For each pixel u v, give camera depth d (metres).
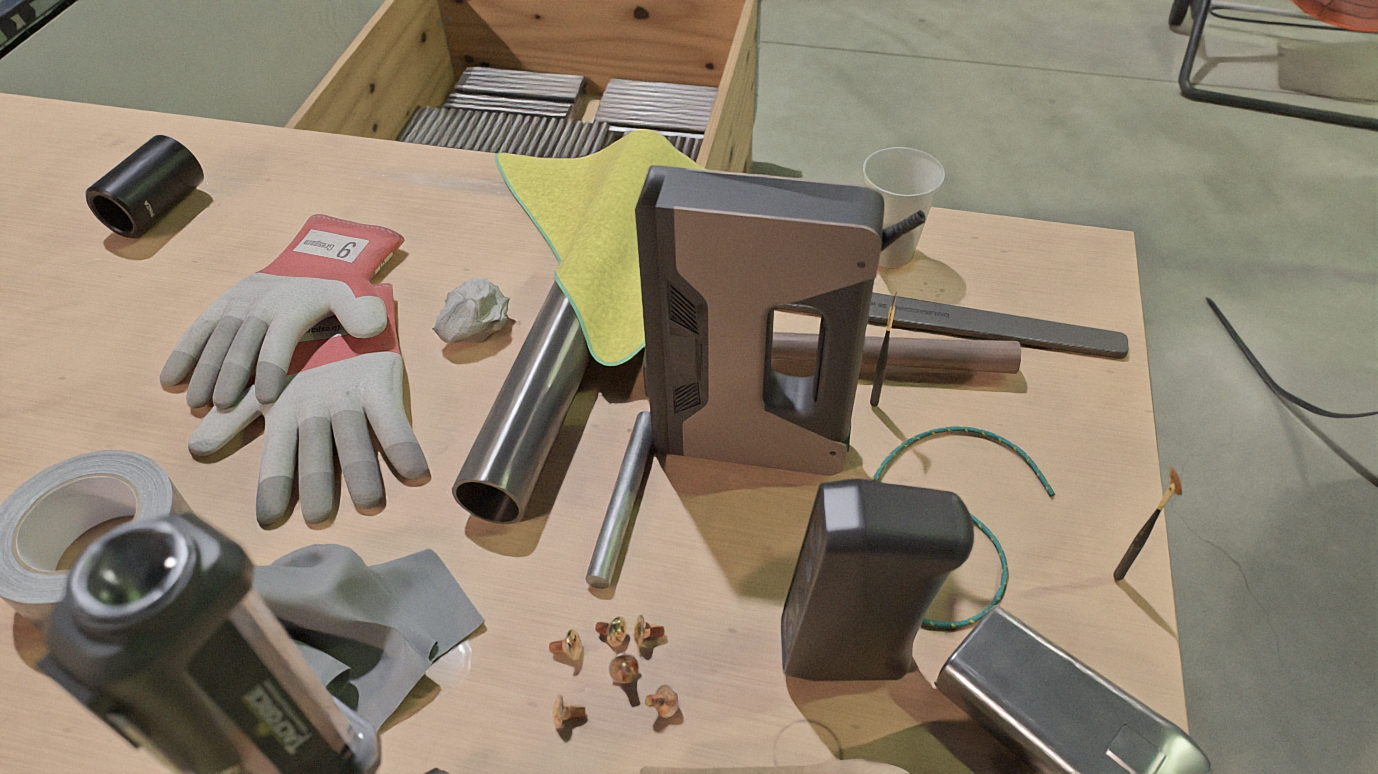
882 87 2.678
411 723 0.617
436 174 0.999
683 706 0.620
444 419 0.782
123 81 1.716
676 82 2.329
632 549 0.698
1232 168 2.402
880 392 0.764
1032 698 0.582
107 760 0.606
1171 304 2.093
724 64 2.269
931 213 0.939
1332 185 2.349
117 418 0.791
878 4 2.983
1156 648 0.639
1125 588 0.668
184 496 0.738
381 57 2.056
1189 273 2.156
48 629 0.289
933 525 0.508
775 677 0.632
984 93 2.647
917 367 0.808
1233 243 2.218
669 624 0.658
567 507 0.723
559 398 0.741
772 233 0.569
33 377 0.824
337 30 2.225
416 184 0.989
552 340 0.763
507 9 2.270
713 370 0.669
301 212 0.963
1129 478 0.729
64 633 0.286
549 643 0.651
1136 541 0.635
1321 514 1.734
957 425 0.766
